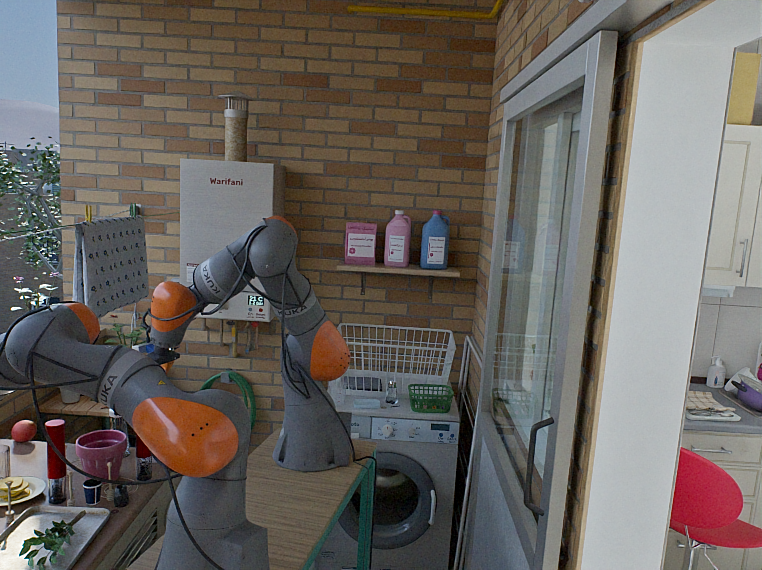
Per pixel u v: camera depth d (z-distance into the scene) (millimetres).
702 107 1193
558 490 1333
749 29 1049
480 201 3041
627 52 1197
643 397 1289
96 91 2990
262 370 3201
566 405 1302
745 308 3106
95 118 3011
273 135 3006
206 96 2985
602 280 1269
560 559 1430
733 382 2813
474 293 3117
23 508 1675
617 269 1247
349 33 2924
